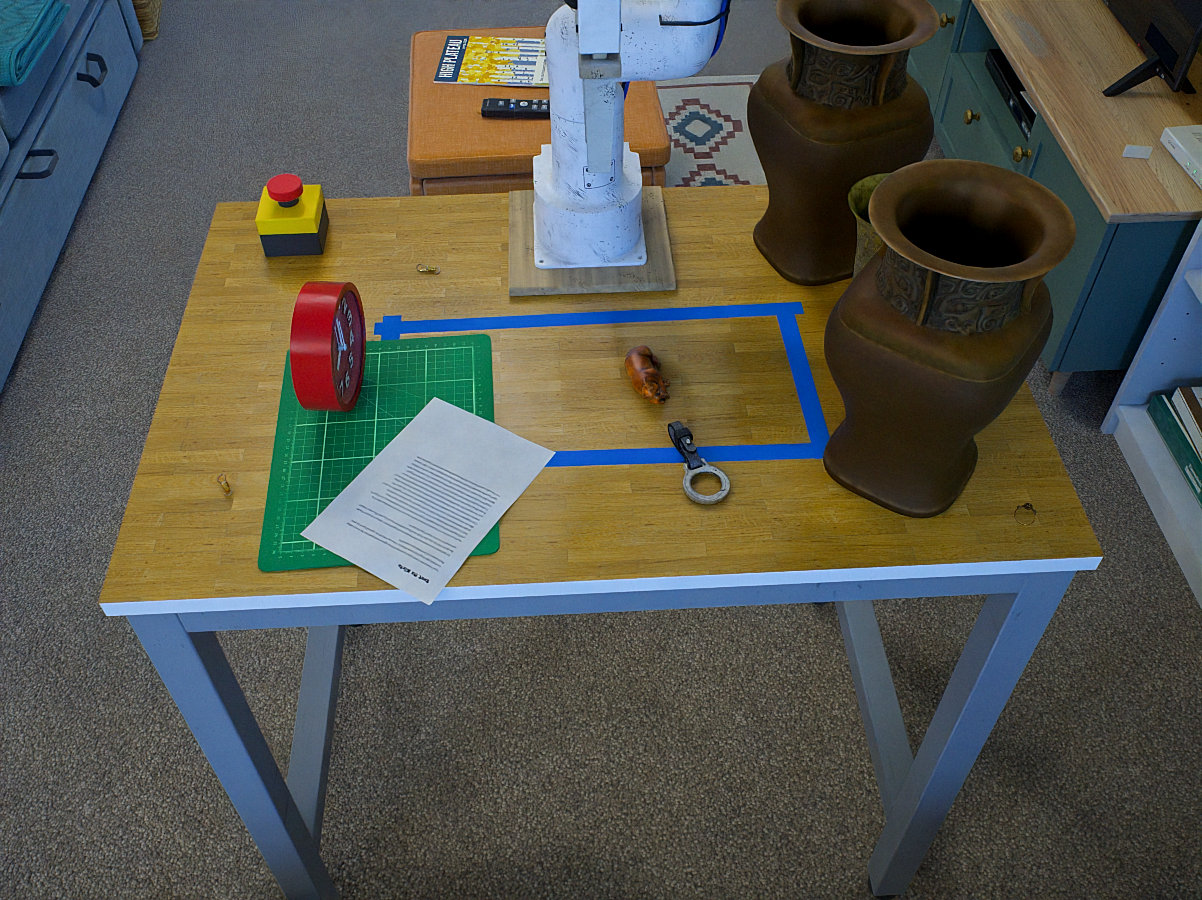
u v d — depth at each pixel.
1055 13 2.459
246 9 3.566
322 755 1.591
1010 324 0.903
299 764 1.582
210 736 1.192
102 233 2.777
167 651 1.066
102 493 2.210
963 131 2.678
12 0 2.550
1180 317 2.081
